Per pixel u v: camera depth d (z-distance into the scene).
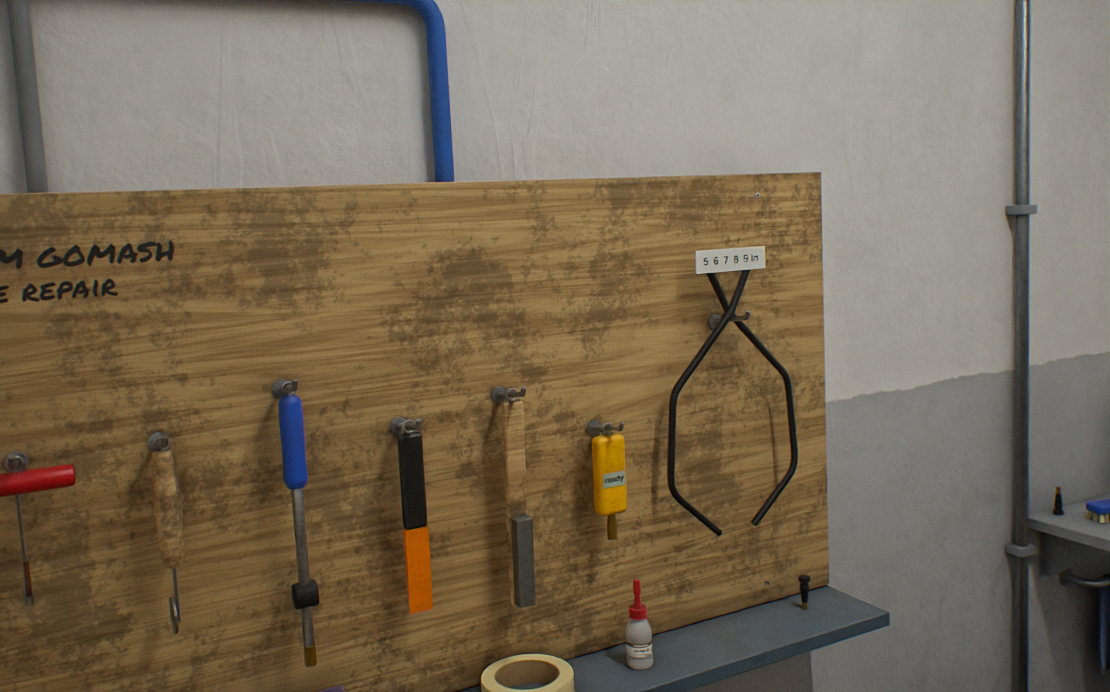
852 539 1.566
